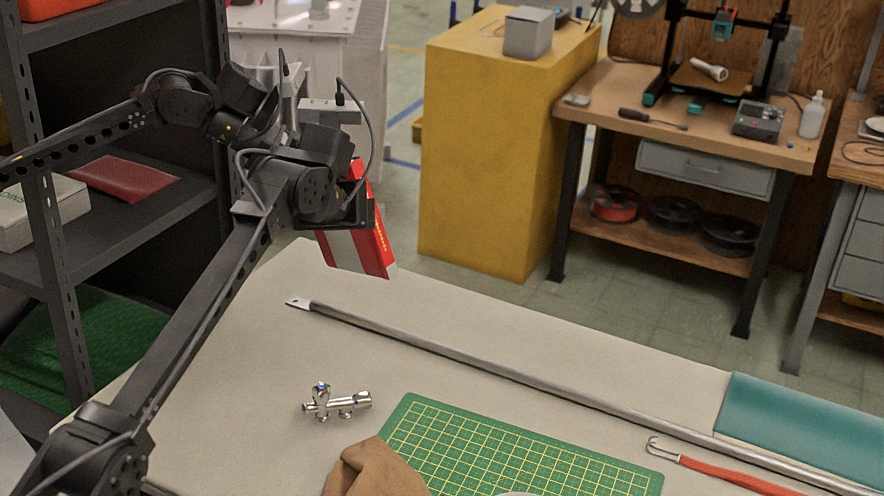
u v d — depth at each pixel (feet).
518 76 9.509
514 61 9.470
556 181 10.890
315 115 3.964
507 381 5.442
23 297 6.834
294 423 5.024
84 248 5.406
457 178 10.472
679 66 10.062
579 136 9.836
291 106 10.592
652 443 5.038
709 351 9.812
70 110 6.689
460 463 4.811
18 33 4.243
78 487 2.692
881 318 9.276
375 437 4.909
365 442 4.850
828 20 9.851
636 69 10.729
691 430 5.045
